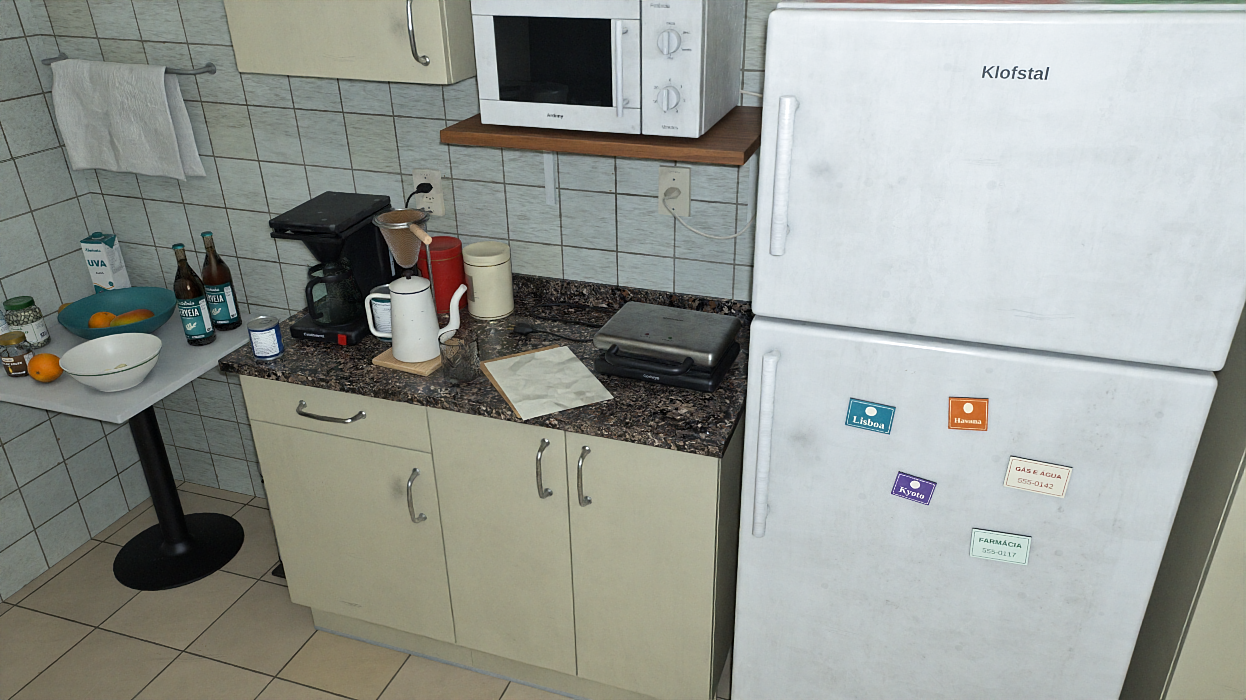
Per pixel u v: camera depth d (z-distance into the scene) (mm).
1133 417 1279
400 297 1949
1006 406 1333
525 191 2253
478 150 2247
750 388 1465
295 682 2371
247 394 2130
